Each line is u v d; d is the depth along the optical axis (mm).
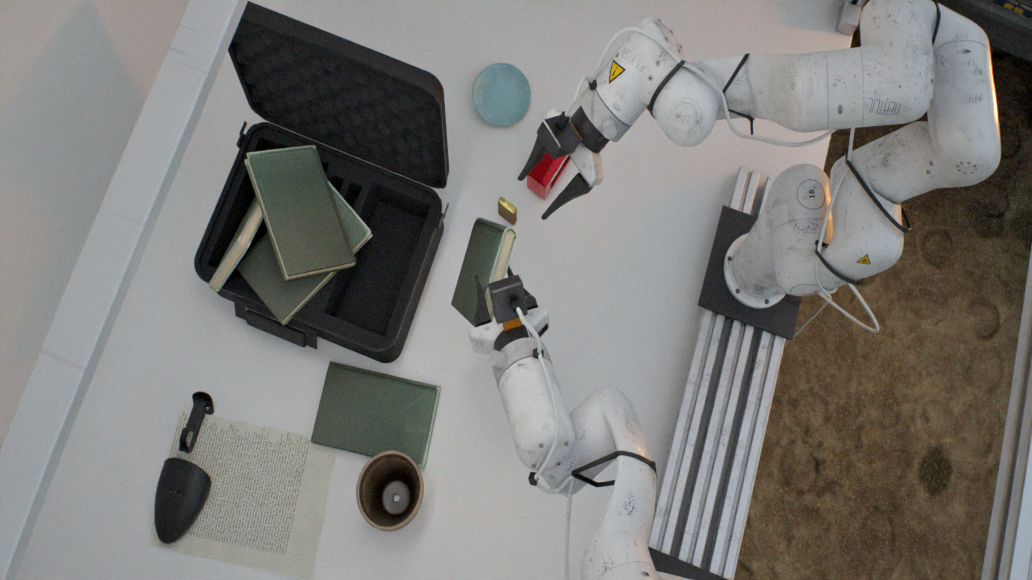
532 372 1102
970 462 2477
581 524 1593
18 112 1318
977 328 2571
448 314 1685
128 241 630
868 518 2436
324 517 1591
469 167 1760
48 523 1582
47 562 1566
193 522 1571
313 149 1617
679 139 1153
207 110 1782
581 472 1118
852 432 2493
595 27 1839
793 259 1349
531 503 1601
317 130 1629
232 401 1640
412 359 1663
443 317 1684
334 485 1605
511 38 1830
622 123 1189
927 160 1193
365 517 1494
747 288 1627
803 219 1356
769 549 2413
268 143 1676
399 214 1711
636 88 1160
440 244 1719
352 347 1622
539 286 1701
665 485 1572
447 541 1583
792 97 1118
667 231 1732
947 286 2601
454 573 1570
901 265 2615
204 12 675
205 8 676
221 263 1535
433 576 1569
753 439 1594
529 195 1747
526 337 1150
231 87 1795
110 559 1569
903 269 2612
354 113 1539
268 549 1576
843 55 1100
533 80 1808
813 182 1369
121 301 632
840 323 2570
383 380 1632
